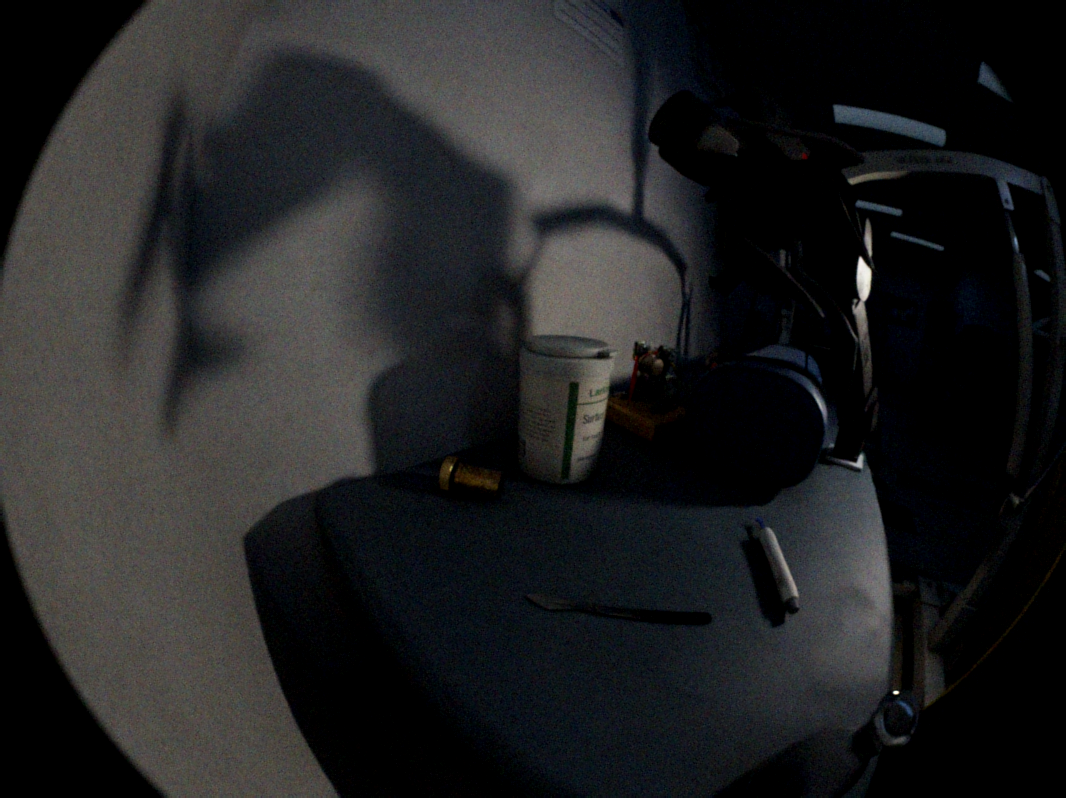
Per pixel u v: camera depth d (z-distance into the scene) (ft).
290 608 1.198
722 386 1.397
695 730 0.410
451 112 1.252
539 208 1.808
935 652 0.756
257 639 0.564
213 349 0.852
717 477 1.454
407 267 1.367
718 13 3.146
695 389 1.505
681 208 3.132
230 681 0.264
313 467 1.245
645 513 1.198
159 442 0.380
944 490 3.529
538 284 1.955
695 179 0.666
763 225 0.675
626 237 2.498
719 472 1.471
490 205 1.577
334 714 0.893
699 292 3.931
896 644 1.359
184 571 0.320
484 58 1.234
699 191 3.429
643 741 0.407
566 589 0.843
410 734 1.354
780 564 0.806
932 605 1.213
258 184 0.806
